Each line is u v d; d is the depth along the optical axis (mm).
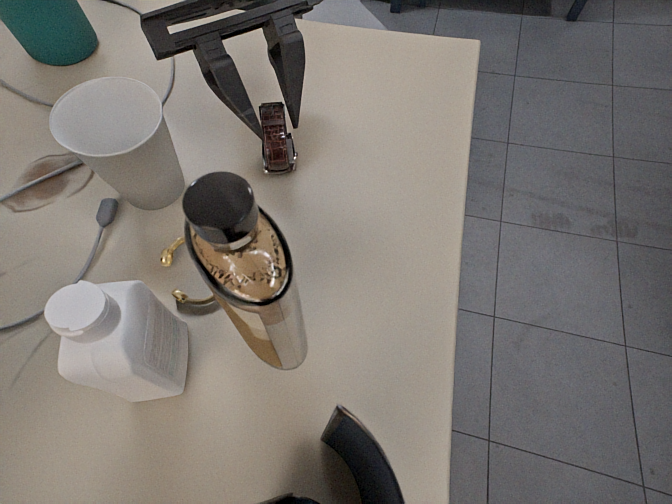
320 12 806
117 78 361
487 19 1659
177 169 397
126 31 522
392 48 512
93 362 246
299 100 406
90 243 396
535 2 1692
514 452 994
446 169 433
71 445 322
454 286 375
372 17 800
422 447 319
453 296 371
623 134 1404
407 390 336
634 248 1225
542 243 1233
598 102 1466
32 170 431
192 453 318
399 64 500
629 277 1186
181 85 485
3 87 479
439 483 309
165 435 324
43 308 364
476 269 1197
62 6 456
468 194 1311
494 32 1627
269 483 309
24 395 338
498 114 1453
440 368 344
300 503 297
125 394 302
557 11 1666
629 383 1064
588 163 1357
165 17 352
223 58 360
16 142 447
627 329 1122
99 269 384
